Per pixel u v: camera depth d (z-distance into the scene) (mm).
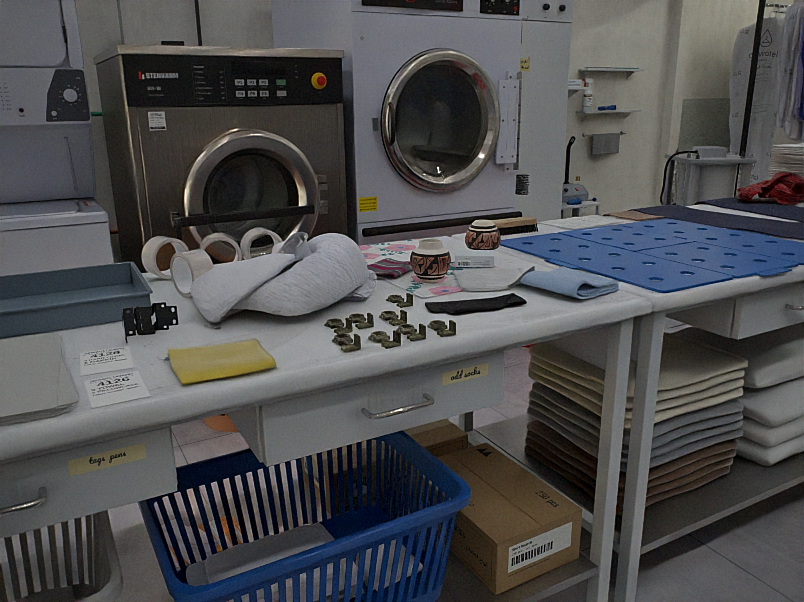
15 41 2461
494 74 3448
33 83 2518
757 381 1887
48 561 1567
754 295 1587
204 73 2666
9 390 926
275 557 1416
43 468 905
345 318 1186
